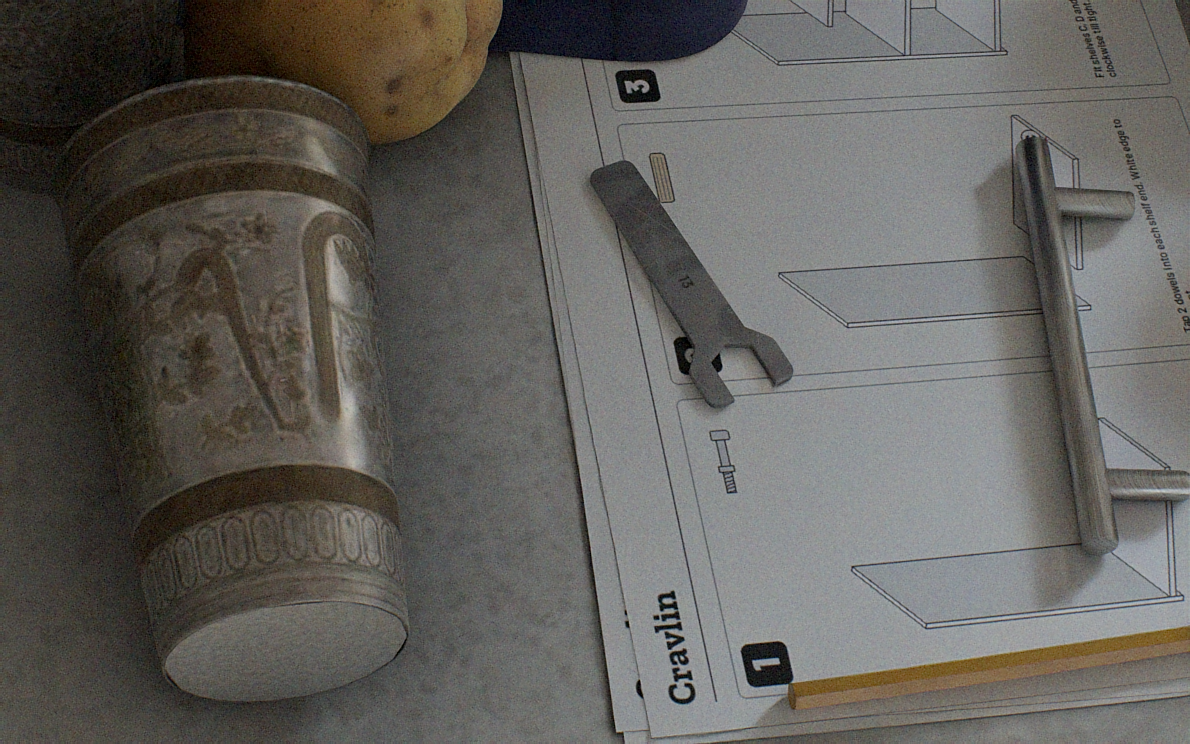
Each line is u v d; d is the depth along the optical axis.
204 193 0.651
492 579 0.684
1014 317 0.758
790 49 0.809
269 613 0.608
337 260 0.659
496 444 0.710
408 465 0.702
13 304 0.715
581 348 0.731
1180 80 0.824
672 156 0.777
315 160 0.669
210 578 0.610
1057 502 0.721
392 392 0.715
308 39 0.712
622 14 0.803
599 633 0.679
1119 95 0.816
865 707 0.674
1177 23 0.839
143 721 0.645
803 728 0.669
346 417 0.637
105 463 0.689
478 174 0.765
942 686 0.677
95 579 0.668
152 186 0.654
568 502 0.702
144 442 0.633
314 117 0.675
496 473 0.704
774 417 0.726
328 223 0.662
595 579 0.687
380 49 0.713
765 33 0.812
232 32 0.721
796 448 0.720
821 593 0.693
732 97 0.794
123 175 0.659
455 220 0.754
